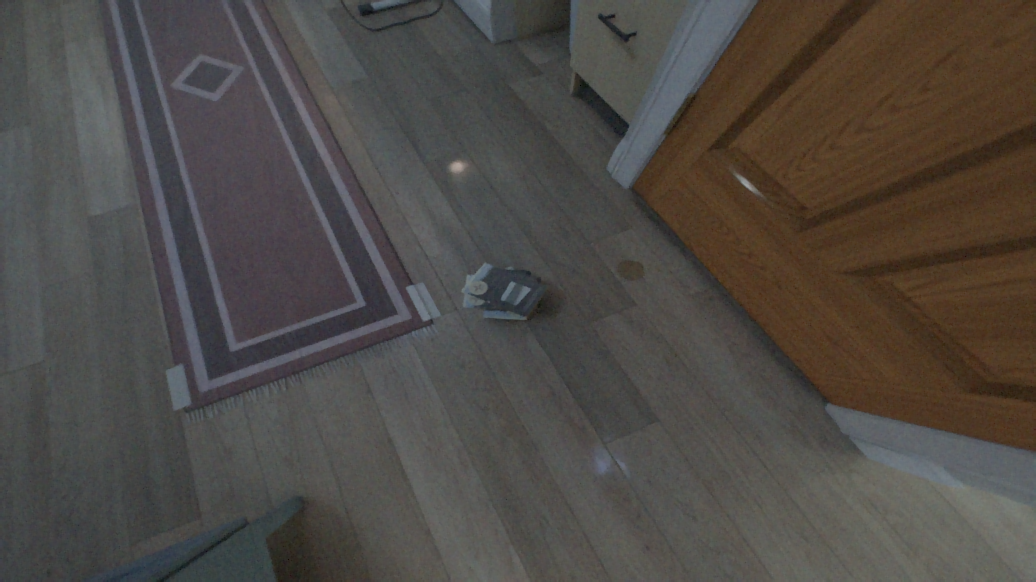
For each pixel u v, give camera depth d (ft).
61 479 1.882
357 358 2.098
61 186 2.667
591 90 2.769
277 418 1.985
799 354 1.920
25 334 2.207
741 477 1.830
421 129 2.832
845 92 1.061
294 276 2.313
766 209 1.557
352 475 1.865
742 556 1.699
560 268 2.322
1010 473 1.223
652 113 1.818
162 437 1.956
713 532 1.739
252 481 1.862
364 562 1.717
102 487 1.864
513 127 2.824
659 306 2.207
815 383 1.939
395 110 2.922
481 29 3.295
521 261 2.348
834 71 1.055
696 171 1.822
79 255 2.426
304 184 2.611
